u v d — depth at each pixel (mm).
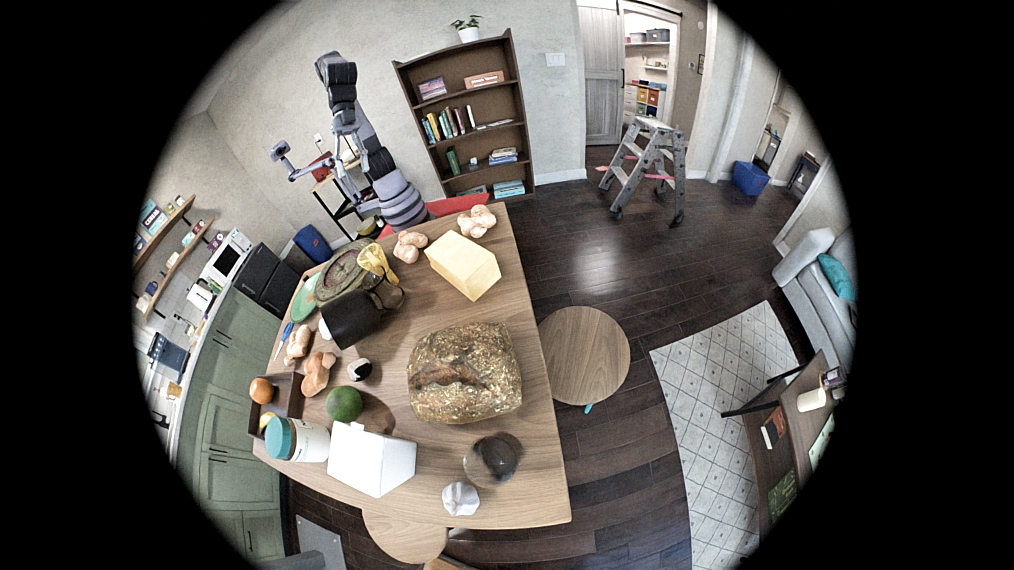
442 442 263
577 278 1268
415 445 260
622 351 552
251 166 1075
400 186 621
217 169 722
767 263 900
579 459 732
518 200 1855
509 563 484
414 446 257
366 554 507
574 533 529
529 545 532
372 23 579
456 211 878
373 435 193
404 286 457
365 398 322
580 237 1456
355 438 192
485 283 387
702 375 748
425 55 773
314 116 1027
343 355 386
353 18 492
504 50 929
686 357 829
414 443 259
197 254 665
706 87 820
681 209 1263
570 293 1221
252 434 269
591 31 1127
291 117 935
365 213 1987
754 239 1054
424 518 195
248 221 1208
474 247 382
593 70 1551
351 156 1340
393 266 508
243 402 691
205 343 524
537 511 186
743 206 1295
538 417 262
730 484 379
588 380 535
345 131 257
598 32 1121
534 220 1660
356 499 213
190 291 502
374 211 1994
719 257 1079
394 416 297
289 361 375
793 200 1128
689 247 1196
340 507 684
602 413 824
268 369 414
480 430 266
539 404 272
